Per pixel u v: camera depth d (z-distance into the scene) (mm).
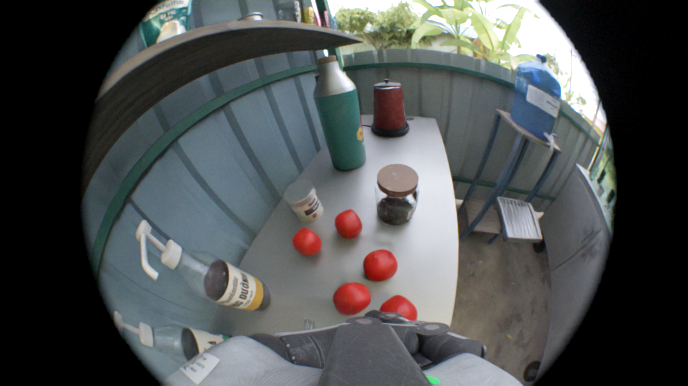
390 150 556
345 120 386
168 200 197
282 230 387
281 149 575
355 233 311
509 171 459
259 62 357
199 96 221
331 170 530
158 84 65
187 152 236
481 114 635
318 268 301
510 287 554
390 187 269
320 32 268
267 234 384
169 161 200
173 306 152
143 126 100
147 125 113
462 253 901
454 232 293
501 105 528
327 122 395
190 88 186
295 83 567
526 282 493
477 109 637
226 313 222
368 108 932
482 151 793
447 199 359
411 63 599
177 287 183
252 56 273
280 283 283
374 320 75
